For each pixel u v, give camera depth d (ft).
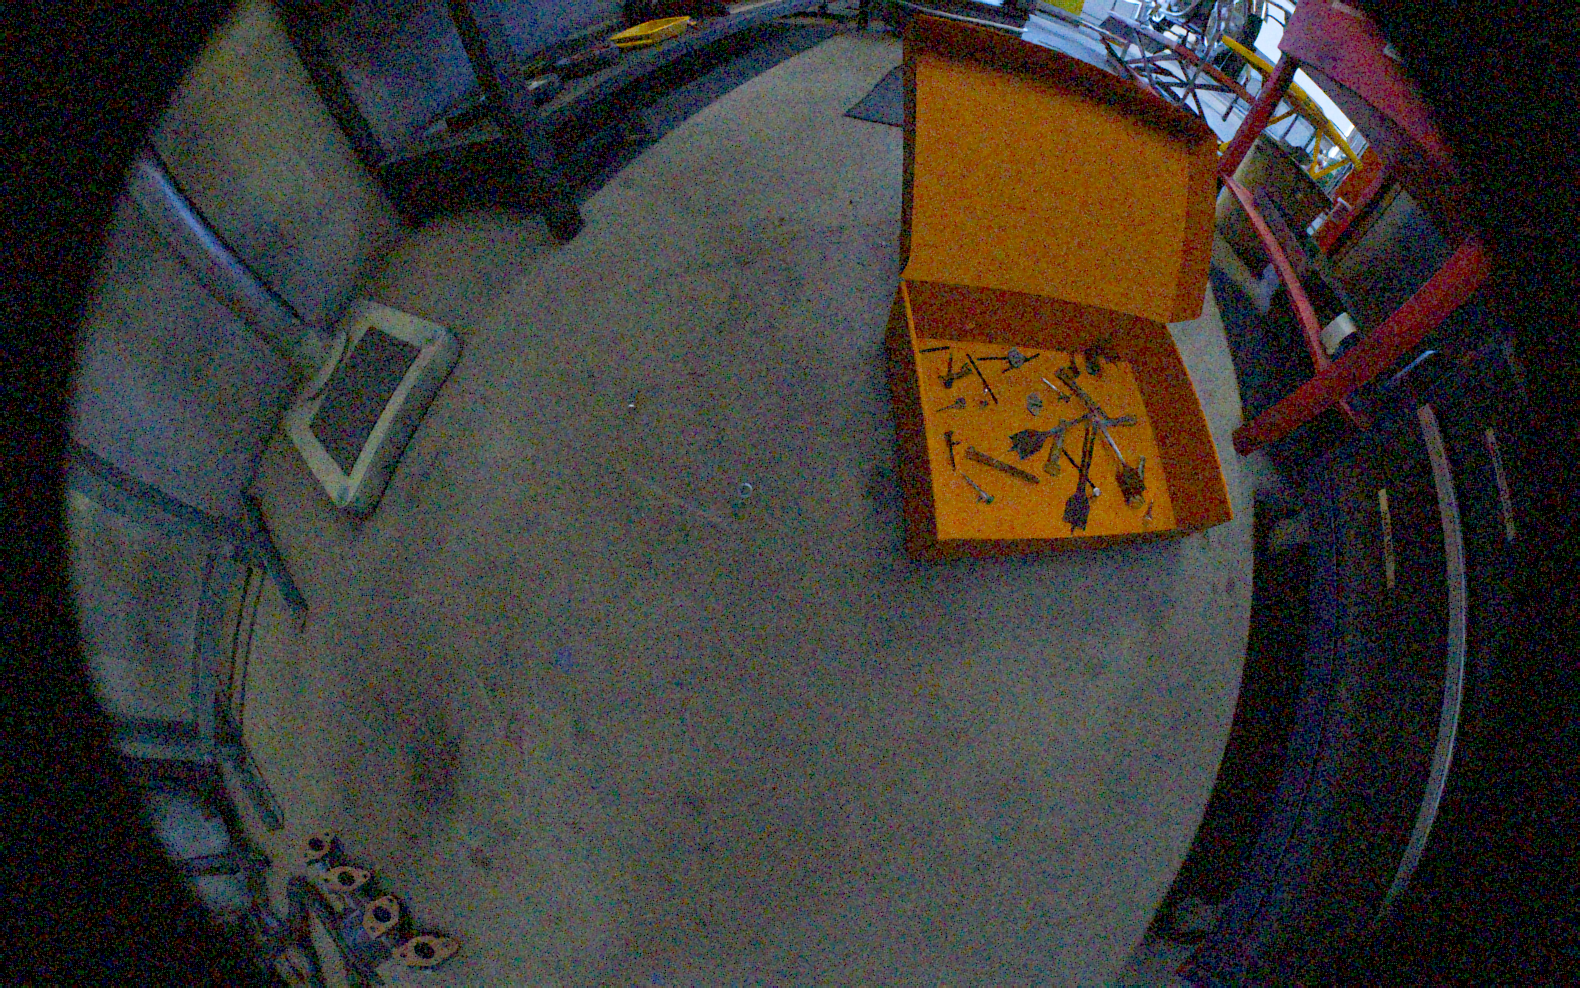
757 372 1.584
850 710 1.180
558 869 0.930
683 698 1.189
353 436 1.320
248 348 1.159
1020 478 1.433
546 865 0.930
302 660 1.079
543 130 1.332
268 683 0.977
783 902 0.934
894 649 1.245
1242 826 0.805
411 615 1.229
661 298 1.727
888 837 1.023
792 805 1.070
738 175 2.085
